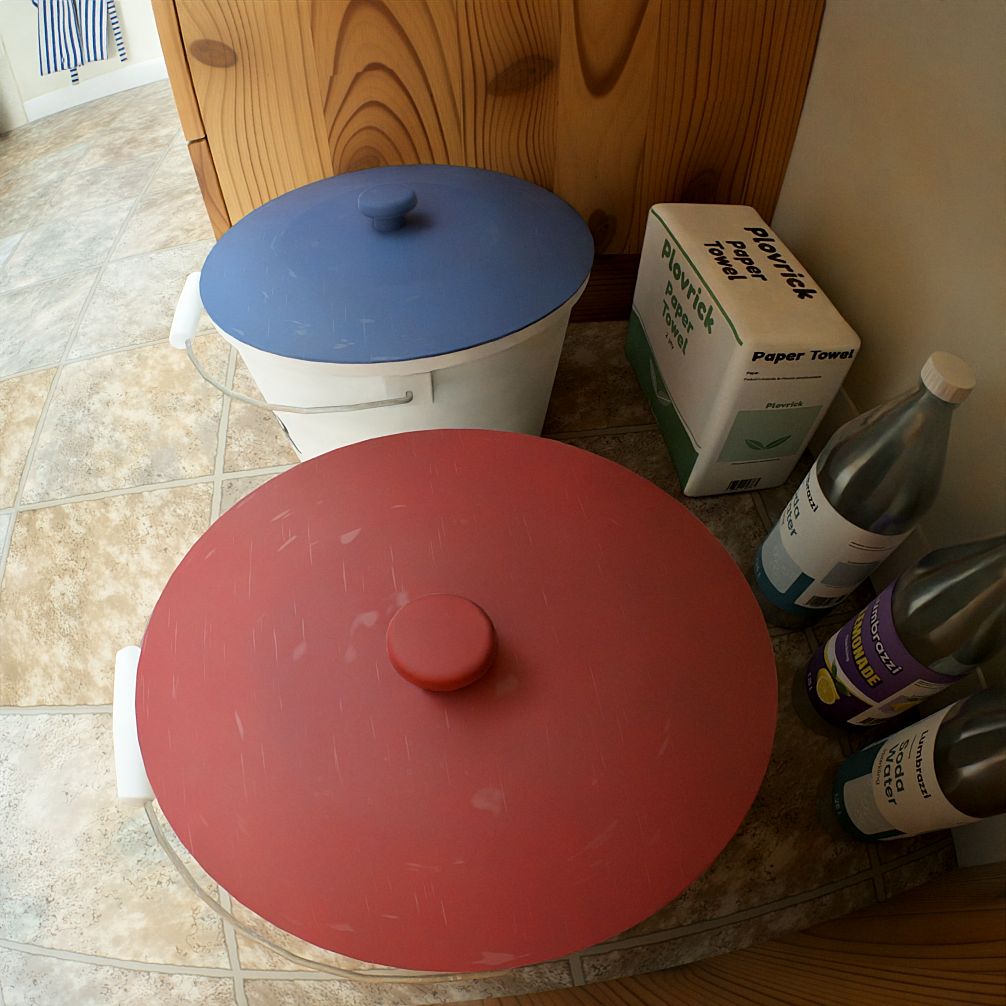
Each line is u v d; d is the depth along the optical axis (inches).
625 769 9.61
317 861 8.94
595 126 21.61
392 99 19.70
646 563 11.67
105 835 18.38
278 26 16.17
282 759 9.68
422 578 11.32
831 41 16.97
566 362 29.63
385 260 16.30
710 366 20.74
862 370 22.67
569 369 29.39
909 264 18.22
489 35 17.74
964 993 6.10
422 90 19.53
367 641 10.69
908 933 11.29
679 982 13.83
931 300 17.67
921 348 18.87
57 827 18.34
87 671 21.72
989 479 16.72
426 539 11.78
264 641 10.77
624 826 9.21
